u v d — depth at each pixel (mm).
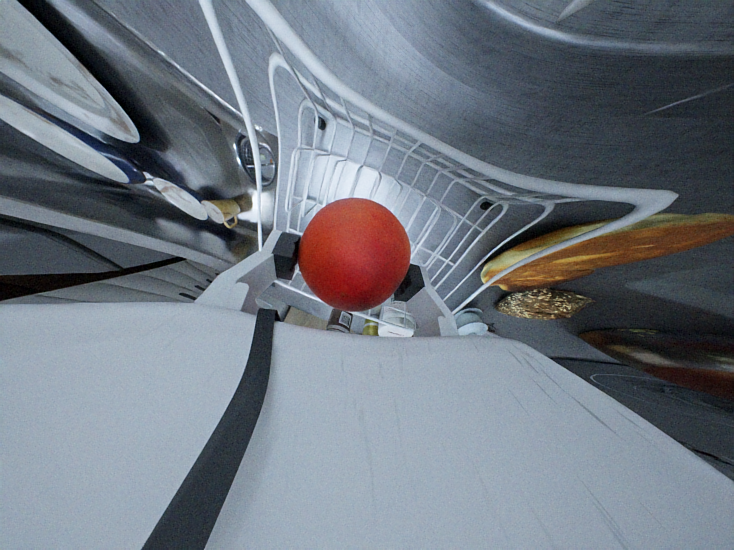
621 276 291
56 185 504
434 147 122
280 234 67
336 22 167
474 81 166
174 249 495
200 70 212
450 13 138
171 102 390
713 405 466
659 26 138
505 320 421
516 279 274
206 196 530
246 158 437
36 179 497
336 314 412
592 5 133
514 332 452
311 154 219
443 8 137
